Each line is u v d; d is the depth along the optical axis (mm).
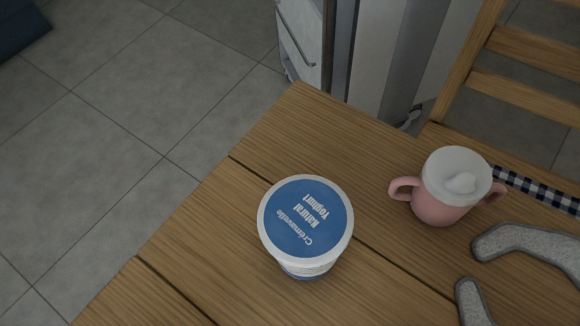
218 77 1627
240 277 450
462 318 409
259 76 1615
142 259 472
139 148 1466
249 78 1613
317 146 536
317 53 1019
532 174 806
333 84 1081
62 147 1491
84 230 1307
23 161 1469
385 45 866
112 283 457
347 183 503
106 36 1804
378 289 433
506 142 1374
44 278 1232
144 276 458
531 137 1378
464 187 385
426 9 792
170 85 1621
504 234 450
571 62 646
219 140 1461
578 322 405
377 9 764
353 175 509
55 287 1215
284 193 368
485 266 439
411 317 416
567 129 1385
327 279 442
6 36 1706
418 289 430
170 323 429
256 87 1585
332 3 829
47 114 1582
